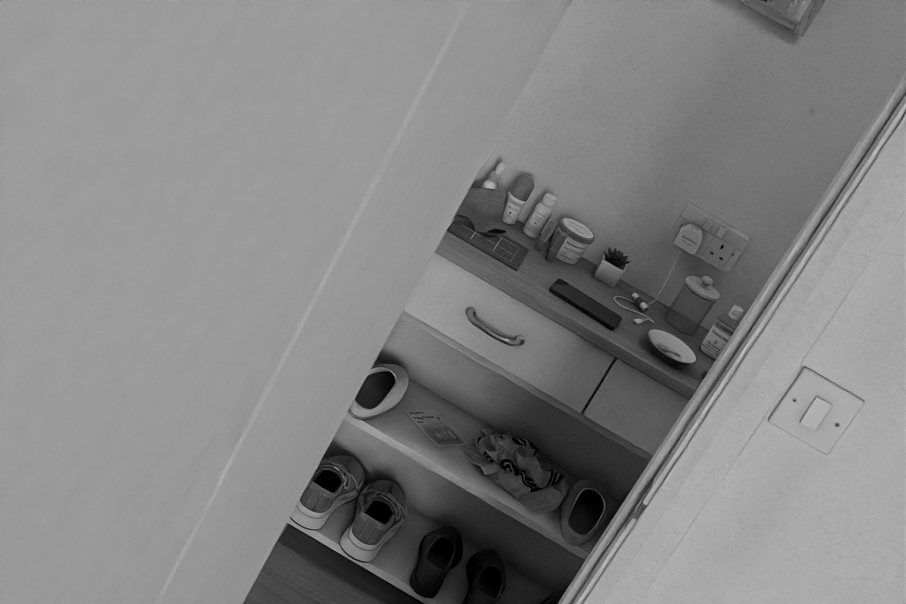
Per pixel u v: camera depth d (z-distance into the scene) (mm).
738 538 2100
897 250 1932
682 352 3215
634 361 3134
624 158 3365
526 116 3383
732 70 3255
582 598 2181
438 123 642
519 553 3684
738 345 2055
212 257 343
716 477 2064
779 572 2103
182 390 402
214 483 585
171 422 413
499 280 3143
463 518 3688
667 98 3304
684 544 2121
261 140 324
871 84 3202
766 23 3210
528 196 3375
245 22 260
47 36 179
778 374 2000
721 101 3280
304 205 426
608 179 3387
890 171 1889
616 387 3173
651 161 3354
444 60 545
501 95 885
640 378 3155
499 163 3372
